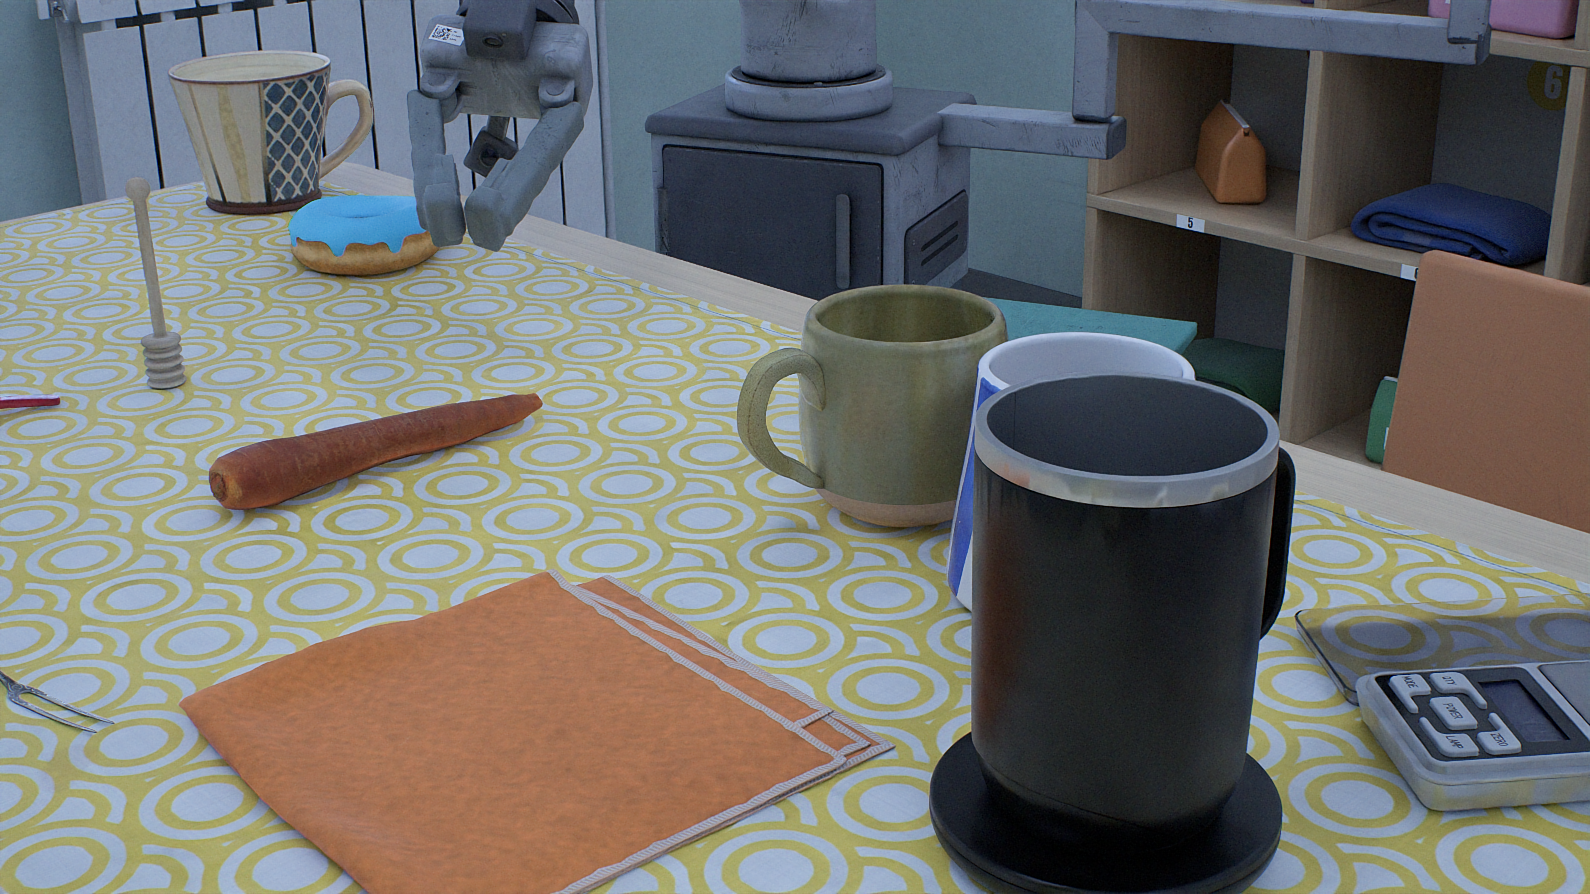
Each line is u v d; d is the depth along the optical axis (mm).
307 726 649
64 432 923
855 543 793
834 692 677
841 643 711
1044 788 545
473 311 1092
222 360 1019
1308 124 2359
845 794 615
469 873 568
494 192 946
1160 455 582
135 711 669
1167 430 578
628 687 673
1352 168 2441
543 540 800
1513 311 1175
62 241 1246
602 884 570
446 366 1005
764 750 632
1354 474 856
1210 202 2591
